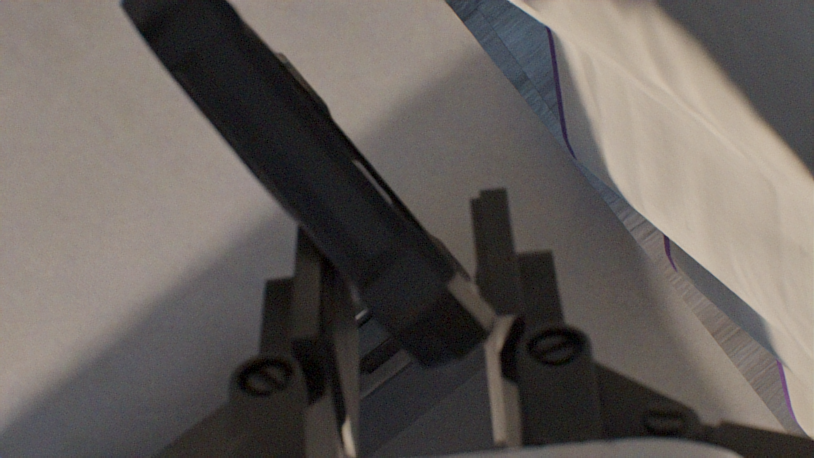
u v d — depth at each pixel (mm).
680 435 215
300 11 441
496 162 483
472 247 493
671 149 396
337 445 241
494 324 235
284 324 250
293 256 473
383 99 461
